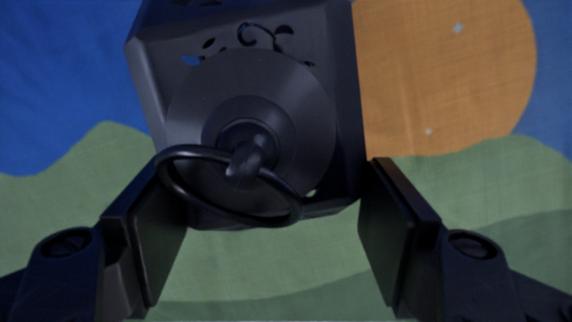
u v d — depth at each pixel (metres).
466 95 0.213
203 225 0.110
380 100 0.213
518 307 0.053
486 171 0.230
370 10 0.195
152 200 0.083
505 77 0.209
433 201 0.238
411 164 0.228
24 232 0.241
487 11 0.196
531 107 0.216
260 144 0.067
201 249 0.248
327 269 0.256
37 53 0.200
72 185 0.229
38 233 0.241
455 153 0.226
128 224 0.073
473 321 0.050
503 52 0.204
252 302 0.265
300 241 0.247
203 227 0.111
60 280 0.057
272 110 0.074
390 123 0.218
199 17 0.090
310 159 0.083
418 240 0.075
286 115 0.076
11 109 0.211
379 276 0.094
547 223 0.245
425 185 0.233
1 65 0.202
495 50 0.204
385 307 0.269
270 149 0.069
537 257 0.255
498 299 0.055
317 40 0.091
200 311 0.268
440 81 0.209
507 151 0.226
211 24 0.090
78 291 0.054
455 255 0.065
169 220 0.097
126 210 0.073
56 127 0.215
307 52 0.092
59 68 0.203
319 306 0.268
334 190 0.106
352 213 0.240
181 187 0.085
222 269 0.254
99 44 0.199
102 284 0.061
